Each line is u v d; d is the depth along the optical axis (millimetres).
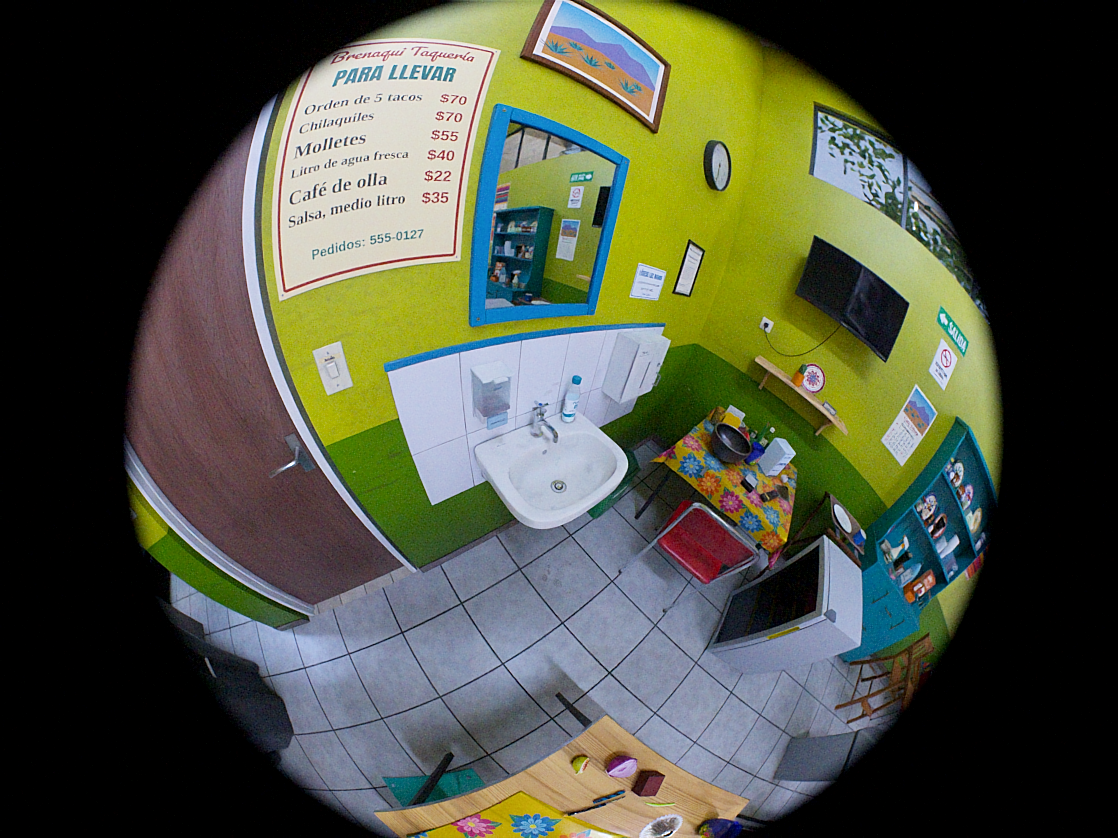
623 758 230
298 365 325
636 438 2073
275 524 455
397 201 277
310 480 531
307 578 649
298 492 507
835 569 576
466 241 436
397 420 601
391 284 391
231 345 186
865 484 852
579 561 1412
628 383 1070
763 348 1325
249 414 294
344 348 395
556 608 1173
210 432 185
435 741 450
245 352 229
